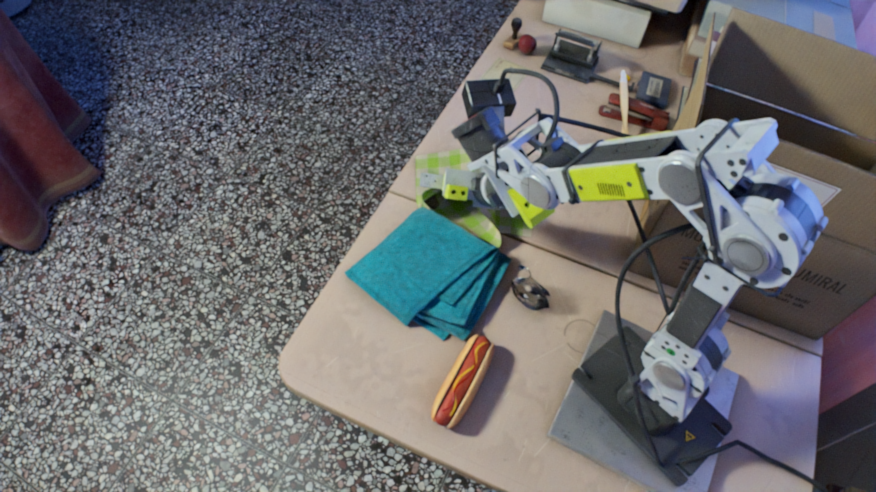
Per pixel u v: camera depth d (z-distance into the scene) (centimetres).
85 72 237.0
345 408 74.5
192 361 156.1
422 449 71.4
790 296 76.9
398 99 227.5
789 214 40.8
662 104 112.7
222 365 155.8
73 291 168.6
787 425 73.5
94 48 248.4
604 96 115.7
